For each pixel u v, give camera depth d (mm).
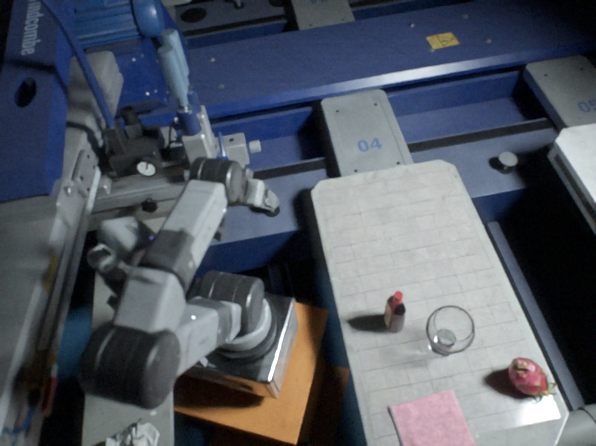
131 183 1172
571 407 1272
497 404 1047
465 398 1060
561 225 2271
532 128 1604
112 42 1308
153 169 1032
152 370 552
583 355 1774
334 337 2053
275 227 1469
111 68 1269
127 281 608
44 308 725
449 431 1017
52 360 659
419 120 1818
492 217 1596
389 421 1047
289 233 1467
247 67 1758
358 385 1098
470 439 1005
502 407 1042
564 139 1309
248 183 850
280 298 1105
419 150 1590
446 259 1262
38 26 985
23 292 711
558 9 1809
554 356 1349
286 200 1525
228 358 1034
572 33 1721
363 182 1431
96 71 1211
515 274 1503
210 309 784
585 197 1227
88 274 1470
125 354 552
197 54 1830
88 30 1258
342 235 1332
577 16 1776
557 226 2270
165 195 1111
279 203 1520
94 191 1004
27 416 598
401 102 1779
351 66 1712
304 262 2275
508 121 1778
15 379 620
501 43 1719
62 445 1888
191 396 1229
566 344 1950
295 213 1493
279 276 1571
